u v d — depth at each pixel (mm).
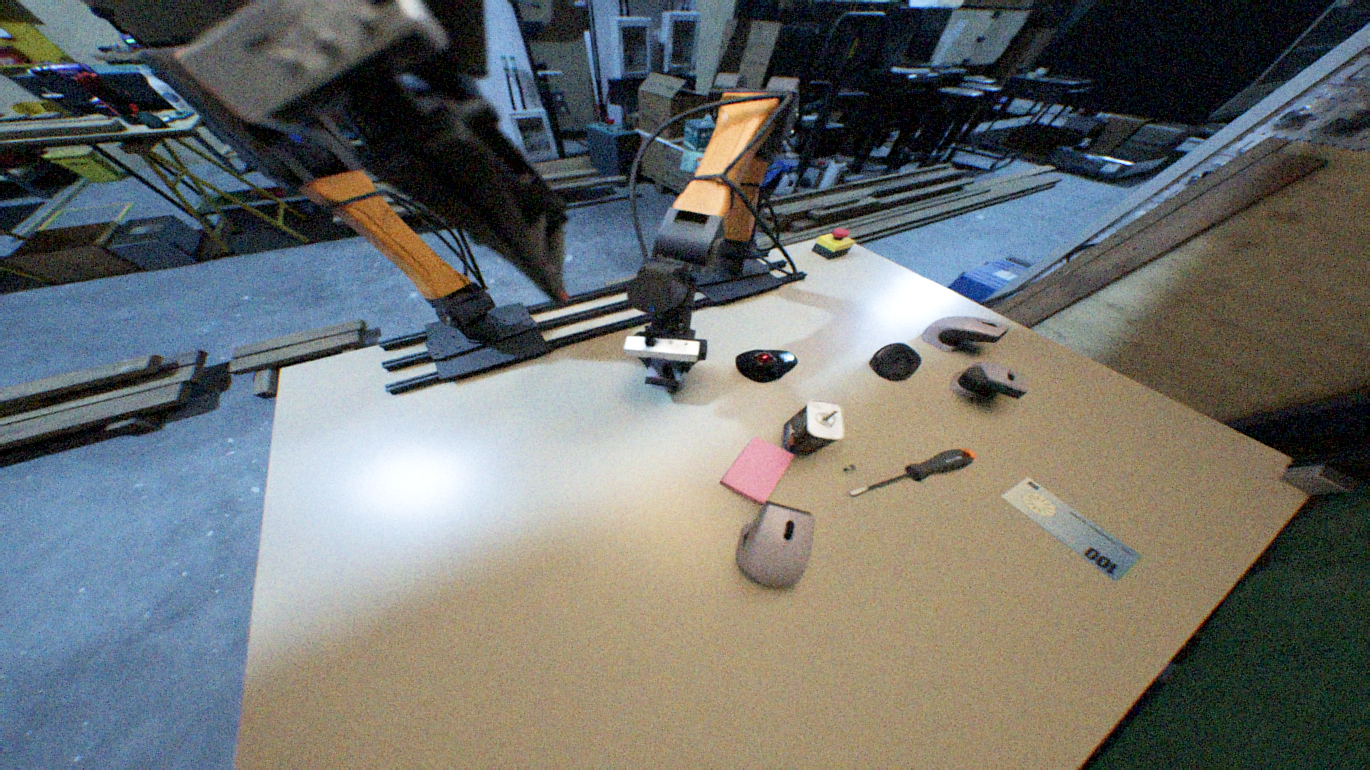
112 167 2838
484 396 582
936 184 2787
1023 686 348
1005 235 2498
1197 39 2959
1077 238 1406
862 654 363
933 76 2753
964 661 360
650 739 318
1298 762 258
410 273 477
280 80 128
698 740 319
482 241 206
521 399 579
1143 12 3096
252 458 1218
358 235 2314
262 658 351
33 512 1082
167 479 1161
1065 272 1346
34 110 1634
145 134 1547
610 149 2725
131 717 786
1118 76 3361
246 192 2474
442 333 651
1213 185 1061
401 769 303
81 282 1899
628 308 747
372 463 497
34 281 1897
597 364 637
